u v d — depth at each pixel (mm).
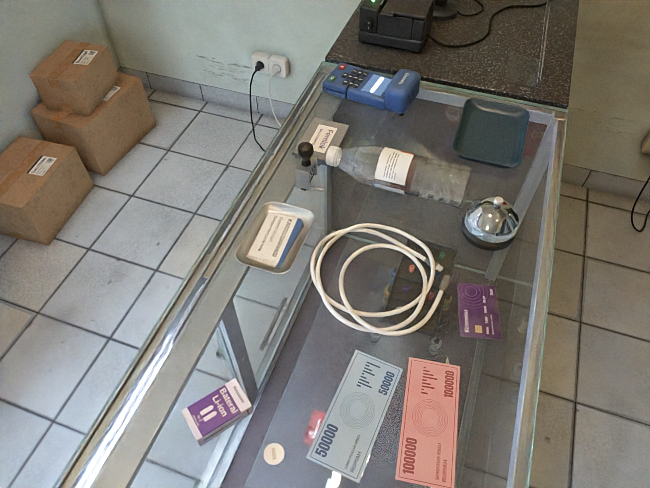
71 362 1686
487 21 1173
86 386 1635
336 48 1109
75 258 1951
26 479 1463
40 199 1896
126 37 2407
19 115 2073
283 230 787
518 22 1169
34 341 1735
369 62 1075
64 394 1619
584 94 1854
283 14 2032
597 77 1792
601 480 1447
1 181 1900
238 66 2308
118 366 1676
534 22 1169
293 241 775
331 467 579
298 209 806
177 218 2070
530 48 1103
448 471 575
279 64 2172
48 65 2015
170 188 2175
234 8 2088
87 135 2058
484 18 1181
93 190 2172
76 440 1530
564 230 2012
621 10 1608
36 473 1473
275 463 581
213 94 2492
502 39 1125
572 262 1917
